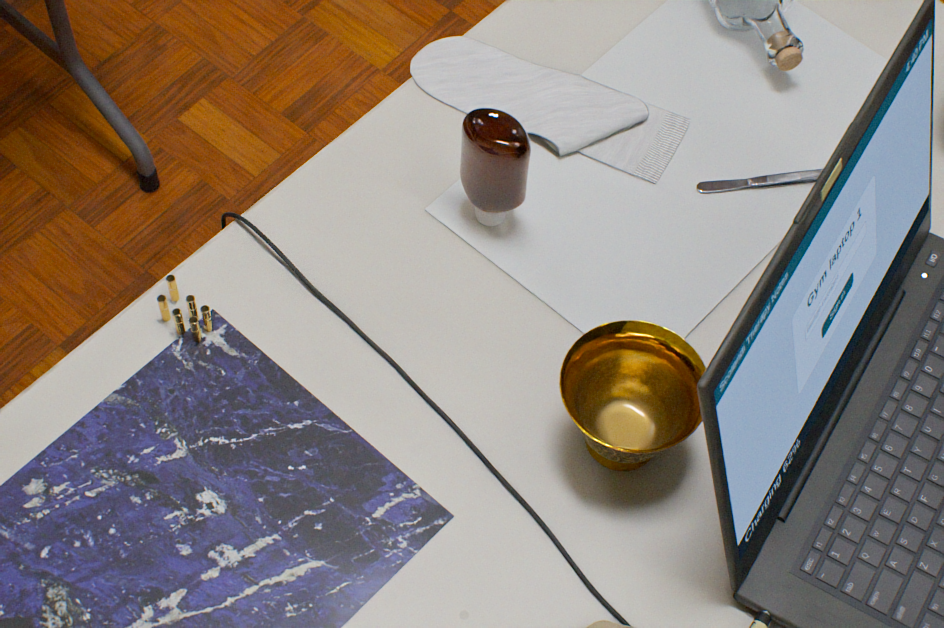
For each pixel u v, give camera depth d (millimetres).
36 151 2171
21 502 1109
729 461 967
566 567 1095
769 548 1090
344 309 1200
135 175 2155
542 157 1276
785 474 1081
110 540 1096
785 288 961
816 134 1296
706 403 903
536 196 1256
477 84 1314
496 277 1218
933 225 1255
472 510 1116
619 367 1130
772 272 934
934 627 1062
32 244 2092
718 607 1083
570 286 1213
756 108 1309
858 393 1156
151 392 1157
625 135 1287
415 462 1134
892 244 1142
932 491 1114
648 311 1203
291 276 1214
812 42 1348
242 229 1235
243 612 1071
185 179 2153
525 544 1104
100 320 2034
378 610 1076
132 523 1103
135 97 2225
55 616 1066
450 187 1258
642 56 1335
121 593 1076
